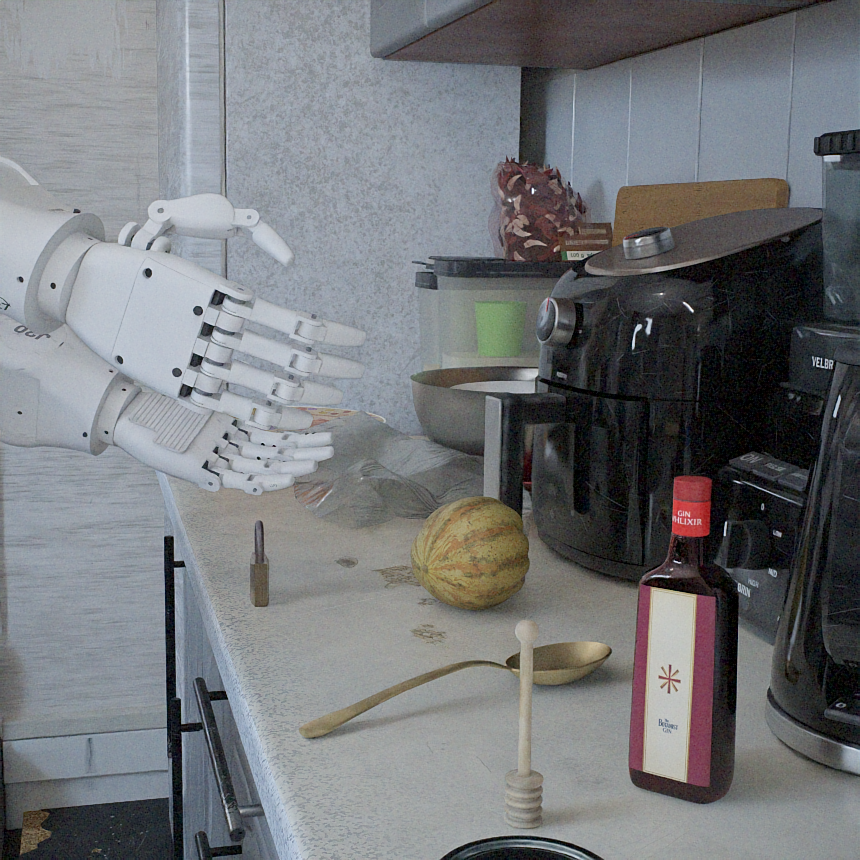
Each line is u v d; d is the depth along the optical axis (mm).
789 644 799
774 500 985
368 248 1968
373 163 1951
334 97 1922
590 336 1150
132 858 2466
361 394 2000
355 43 1917
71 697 2670
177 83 1905
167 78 2098
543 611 1080
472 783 746
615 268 1178
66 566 2627
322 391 794
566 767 770
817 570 778
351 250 1962
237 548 1272
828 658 766
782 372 1109
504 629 1030
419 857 658
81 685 2671
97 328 776
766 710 831
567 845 600
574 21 1441
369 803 719
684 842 679
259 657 956
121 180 2540
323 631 1019
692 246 1182
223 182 1912
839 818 709
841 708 732
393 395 2013
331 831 685
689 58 1563
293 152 1919
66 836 2549
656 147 1657
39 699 2654
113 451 2615
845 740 760
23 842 2524
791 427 1031
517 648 985
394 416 2019
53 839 2536
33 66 2469
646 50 1671
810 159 1312
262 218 1922
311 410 1860
